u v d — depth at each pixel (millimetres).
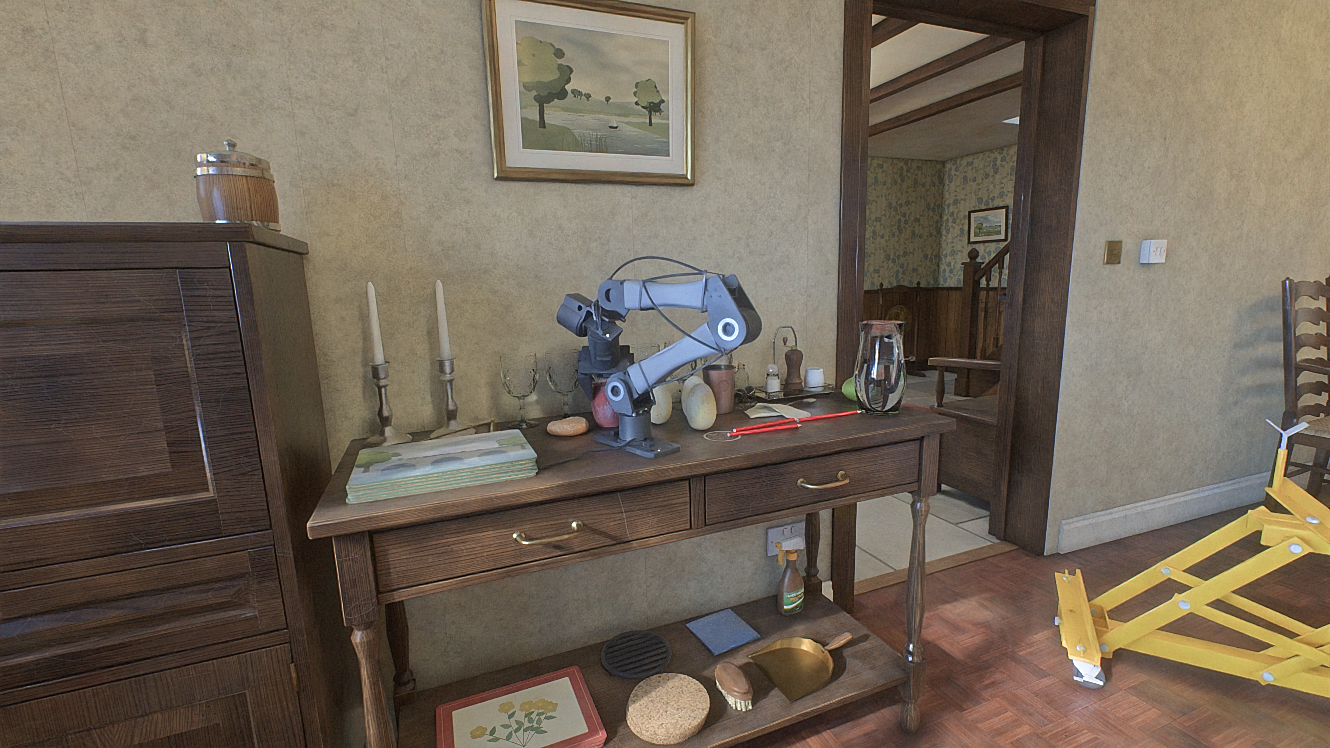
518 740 1178
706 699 1256
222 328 802
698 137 1455
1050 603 1914
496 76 1238
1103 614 1721
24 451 743
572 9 1272
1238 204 2301
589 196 1373
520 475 953
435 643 1397
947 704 1484
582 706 1266
